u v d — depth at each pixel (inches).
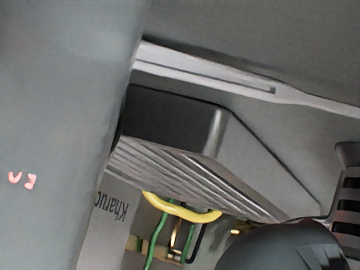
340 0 11.81
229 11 13.71
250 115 21.44
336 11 12.29
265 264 4.05
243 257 4.12
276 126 21.86
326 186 29.77
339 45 13.79
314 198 33.24
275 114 20.45
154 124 21.35
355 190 20.89
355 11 12.06
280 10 12.95
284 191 28.29
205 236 92.73
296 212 30.69
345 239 20.67
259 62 16.23
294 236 4.14
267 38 14.56
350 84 15.90
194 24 15.00
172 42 16.64
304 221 4.43
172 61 16.67
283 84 16.33
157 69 16.62
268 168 25.75
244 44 15.33
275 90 16.34
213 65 16.50
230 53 16.20
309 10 12.57
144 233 75.04
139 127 21.43
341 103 16.17
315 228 4.26
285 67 16.05
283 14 13.09
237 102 20.36
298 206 30.76
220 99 20.59
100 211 34.08
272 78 16.40
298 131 21.67
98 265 35.11
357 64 14.53
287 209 29.29
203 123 21.07
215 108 21.09
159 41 16.86
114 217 35.45
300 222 4.43
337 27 12.96
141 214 73.40
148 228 75.63
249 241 4.18
